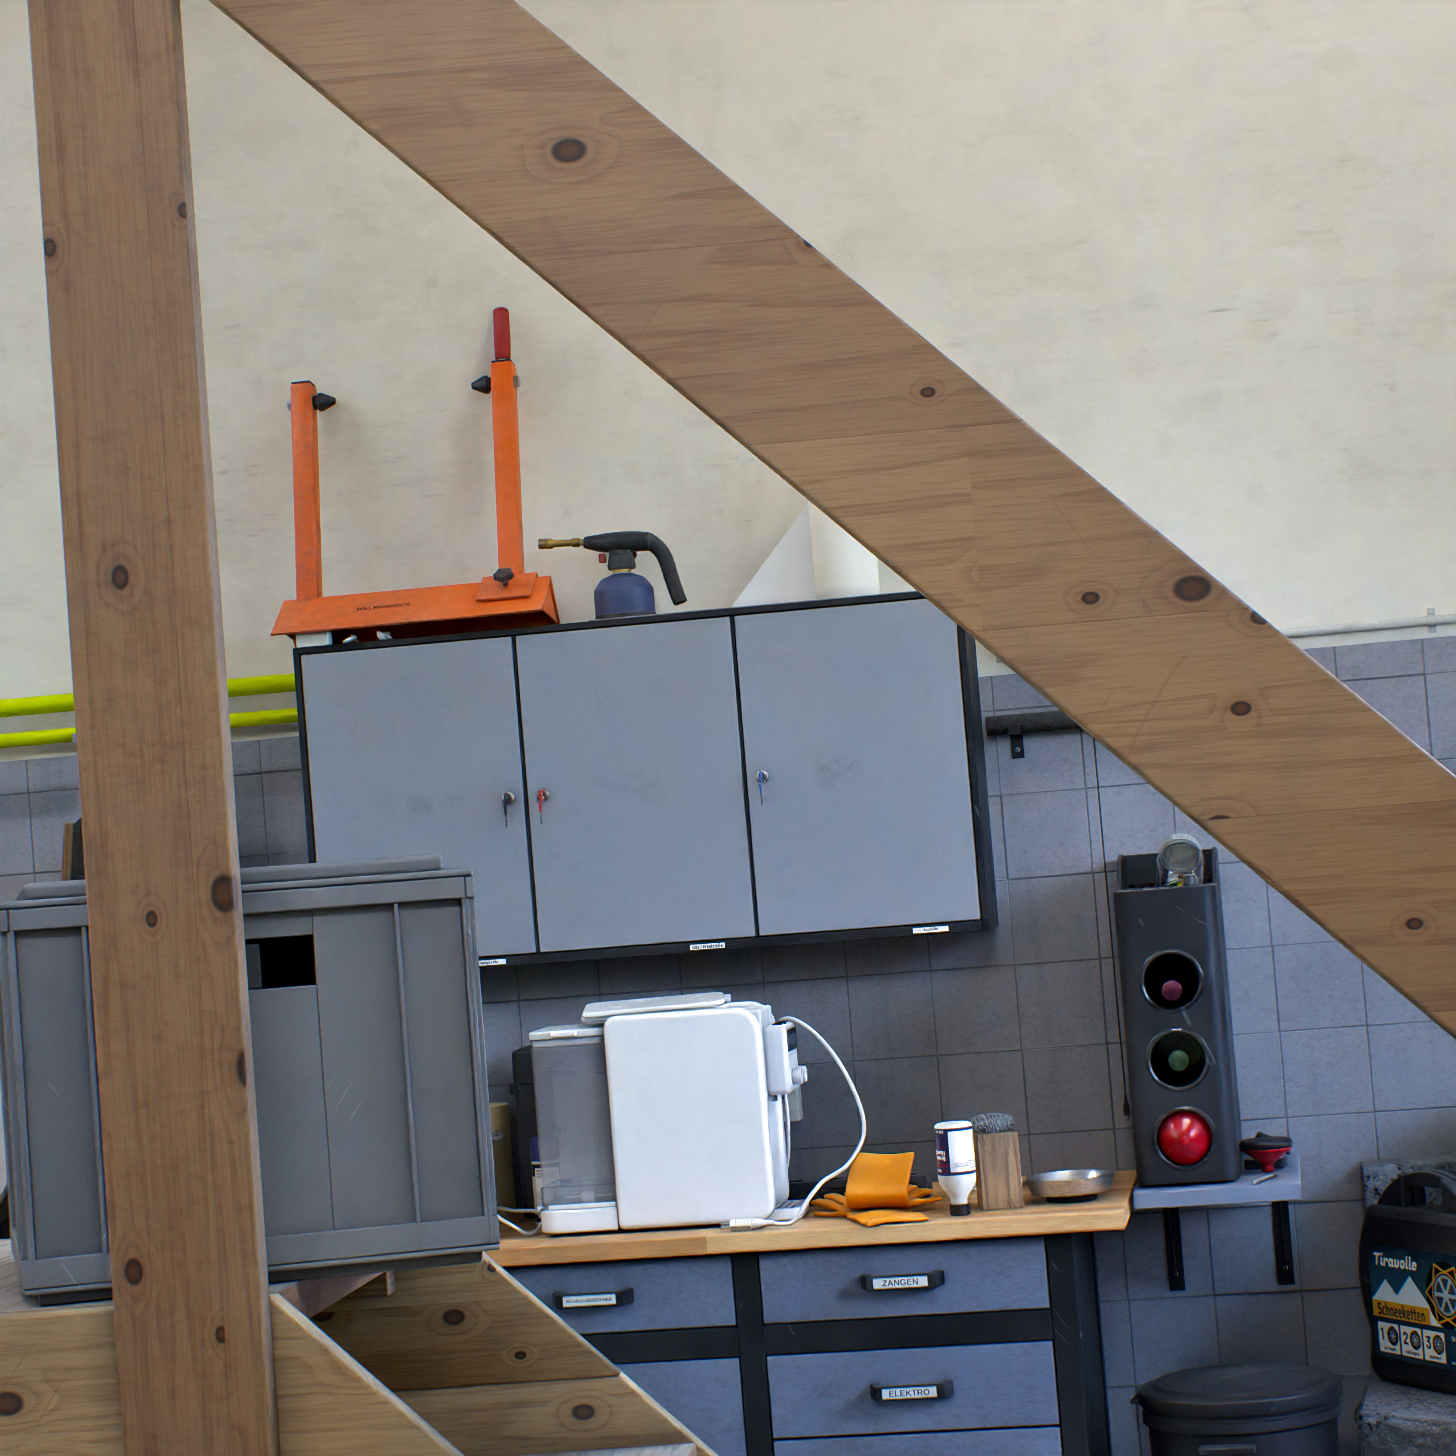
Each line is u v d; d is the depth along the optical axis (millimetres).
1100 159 5975
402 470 6175
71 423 2035
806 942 5834
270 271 6223
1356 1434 5853
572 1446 2615
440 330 6168
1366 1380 5852
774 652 5853
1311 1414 5301
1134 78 5968
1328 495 5899
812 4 6066
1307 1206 5874
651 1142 5542
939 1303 5394
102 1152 2088
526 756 5922
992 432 2025
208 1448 1994
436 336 6169
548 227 2050
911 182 6030
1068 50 5988
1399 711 5864
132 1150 2007
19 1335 2033
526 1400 2619
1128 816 5938
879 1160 5558
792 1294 5434
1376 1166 5756
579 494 6119
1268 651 2007
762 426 2035
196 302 2047
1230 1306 5893
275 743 6197
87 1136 2087
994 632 2018
